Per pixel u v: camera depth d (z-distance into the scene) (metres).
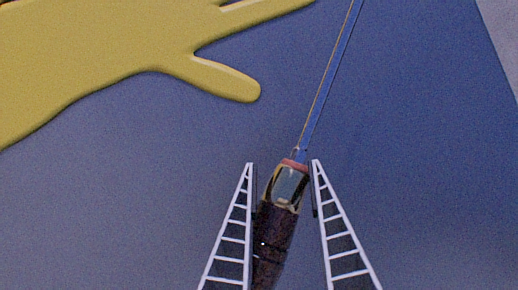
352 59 0.323
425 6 0.321
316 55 0.322
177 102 0.321
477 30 0.325
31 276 0.330
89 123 0.320
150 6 0.311
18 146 0.319
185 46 0.314
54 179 0.323
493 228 0.341
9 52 0.310
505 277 0.346
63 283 0.331
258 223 0.200
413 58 0.325
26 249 0.327
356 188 0.333
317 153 0.329
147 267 0.333
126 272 0.333
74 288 0.332
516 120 0.333
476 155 0.335
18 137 0.316
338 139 0.329
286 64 0.321
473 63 0.327
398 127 0.330
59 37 0.310
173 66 0.316
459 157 0.334
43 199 0.324
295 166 0.204
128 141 0.322
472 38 0.325
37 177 0.322
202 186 0.328
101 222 0.328
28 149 0.320
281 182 0.202
